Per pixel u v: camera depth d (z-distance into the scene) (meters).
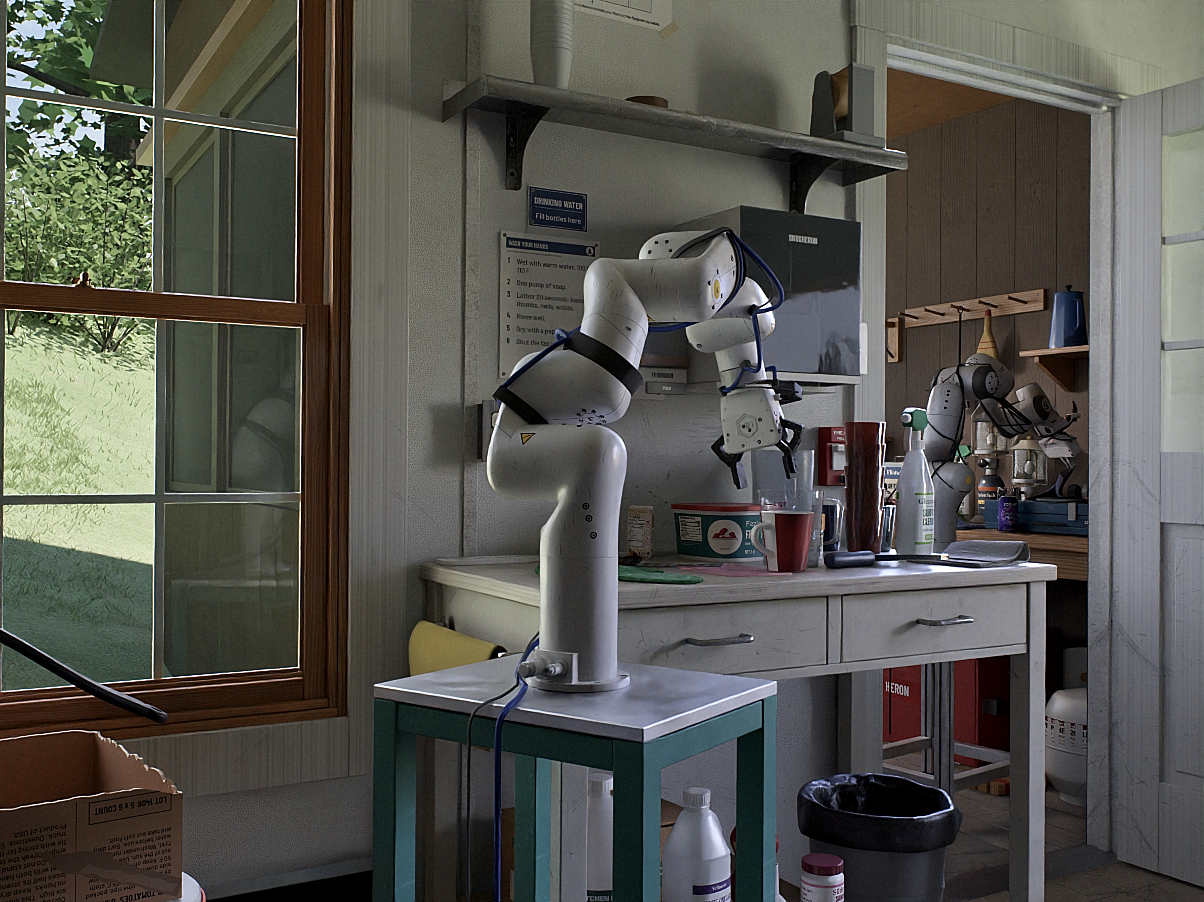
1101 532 3.151
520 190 2.206
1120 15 3.082
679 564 2.076
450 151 2.135
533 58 2.117
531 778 1.602
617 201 2.312
